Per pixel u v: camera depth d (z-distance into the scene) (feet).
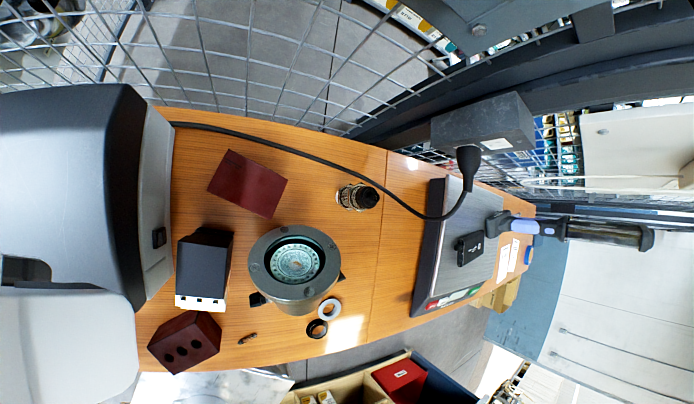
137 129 0.353
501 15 0.262
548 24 3.632
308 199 0.921
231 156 0.610
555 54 0.308
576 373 4.503
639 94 0.240
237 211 0.776
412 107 0.819
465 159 0.724
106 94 0.242
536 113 0.601
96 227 0.260
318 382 4.151
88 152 0.230
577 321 5.193
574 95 0.378
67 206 0.218
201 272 0.482
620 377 2.824
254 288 0.824
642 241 0.483
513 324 7.839
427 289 1.176
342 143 0.982
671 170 0.374
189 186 0.676
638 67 0.164
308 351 0.966
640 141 0.366
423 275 1.222
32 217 0.166
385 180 1.127
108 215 0.275
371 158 1.070
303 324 0.945
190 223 0.686
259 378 1.357
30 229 0.164
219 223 0.743
